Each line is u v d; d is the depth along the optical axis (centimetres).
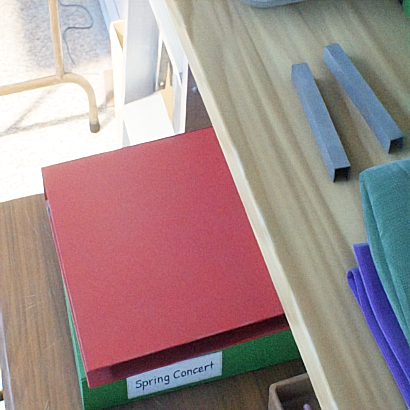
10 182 245.9
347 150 54.5
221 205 99.3
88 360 85.5
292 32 62.7
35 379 92.0
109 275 92.5
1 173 248.3
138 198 99.9
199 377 91.1
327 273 48.0
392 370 43.4
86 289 91.2
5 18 298.2
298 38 62.2
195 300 90.4
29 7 302.5
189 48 62.3
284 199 51.7
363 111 56.4
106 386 88.0
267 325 90.9
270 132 55.6
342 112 56.9
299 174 53.1
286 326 90.8
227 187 101.2
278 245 49.3
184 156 104.5
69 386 91.5
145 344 86.8
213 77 59.2
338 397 42.8
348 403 42.6
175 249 94.9
